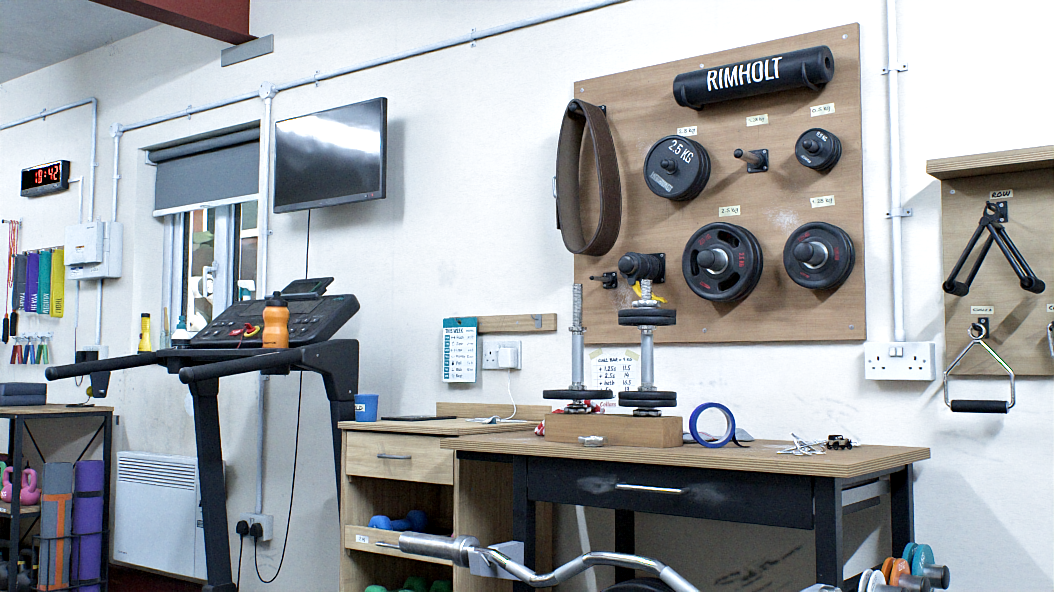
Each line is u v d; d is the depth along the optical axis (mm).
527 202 2993
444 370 3112
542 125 2976
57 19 4235
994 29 2210
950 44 2266
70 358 4590
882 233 2333
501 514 2634
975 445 2179
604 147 2715
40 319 4787
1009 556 2124
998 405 2078
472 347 3048
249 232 9003
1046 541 2083
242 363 2646
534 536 2288
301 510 3535
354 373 2947
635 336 2709
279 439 3634
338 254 3500
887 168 2336
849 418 2354
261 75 3838
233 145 4054
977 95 2223
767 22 2547
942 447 2221
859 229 2349
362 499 2812
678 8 2712
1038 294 2105
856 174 2362
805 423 2419
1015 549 2118
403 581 2924
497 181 3071
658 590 2194
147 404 4177
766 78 2415
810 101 2444
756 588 2469
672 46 2716
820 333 2391
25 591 4008
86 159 4614
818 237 2340
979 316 2174
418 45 3321
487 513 2590
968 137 2229
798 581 2405
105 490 4212
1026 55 2166
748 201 2529
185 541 3781
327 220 3547
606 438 2194
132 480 4033
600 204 2658
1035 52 2155
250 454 3732
